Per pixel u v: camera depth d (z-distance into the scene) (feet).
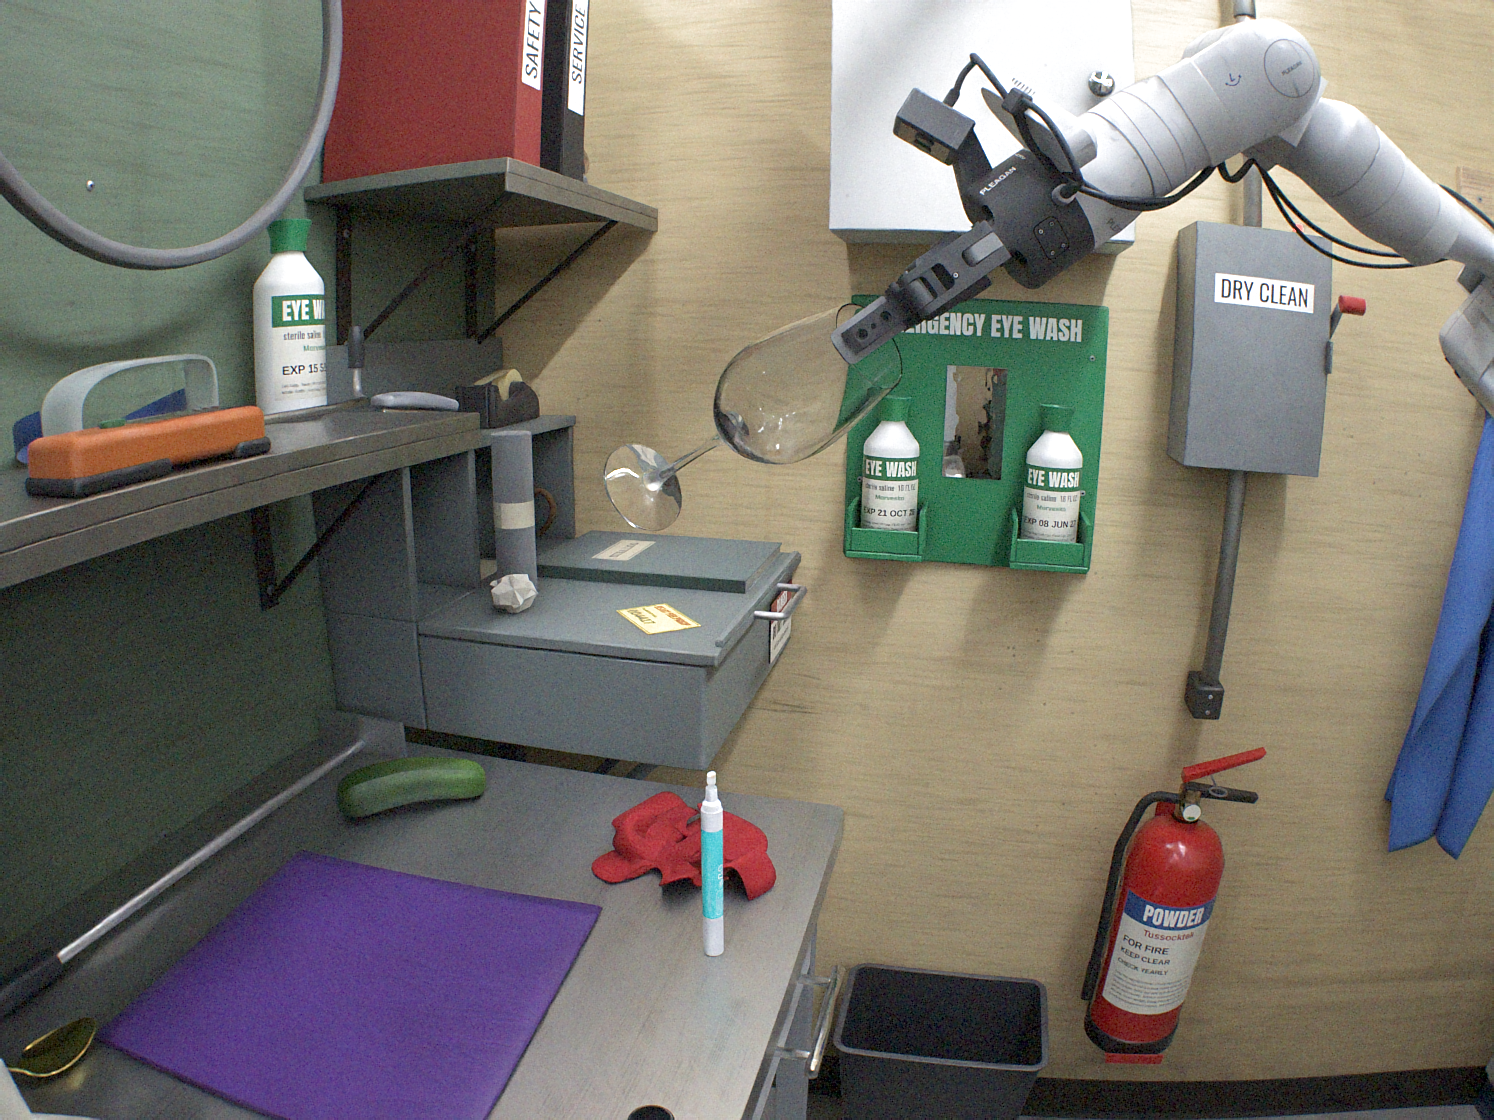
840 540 4.198
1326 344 3.170
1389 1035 4.167
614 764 4.569
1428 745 3.522
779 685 4.440
